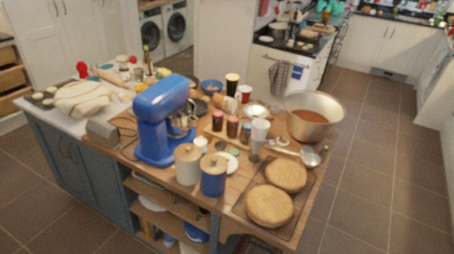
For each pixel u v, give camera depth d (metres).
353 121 3.359
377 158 2.830
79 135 1.423
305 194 1.199
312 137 1.414
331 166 2.690
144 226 1.754
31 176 2.359
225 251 1.586
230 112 1.644
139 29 3.592
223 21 2.786
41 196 2.201
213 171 1.062
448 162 2.744
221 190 1.139
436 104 3.183
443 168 2.770
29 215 2.058
